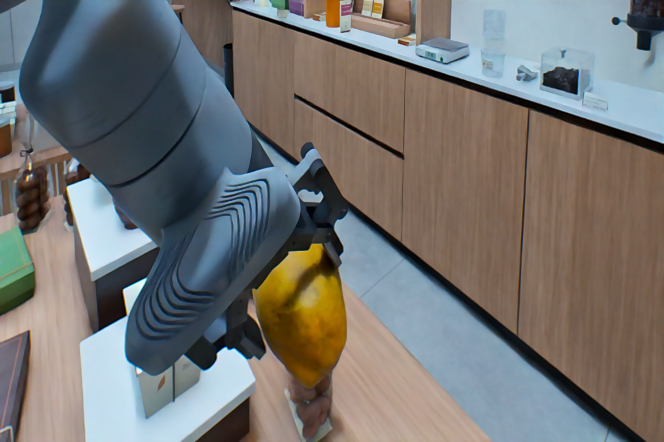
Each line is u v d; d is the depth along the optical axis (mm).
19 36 4784
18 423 507
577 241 1302
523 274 1456
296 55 2594
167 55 181
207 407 459
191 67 196
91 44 158
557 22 1655
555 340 1381
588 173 1263
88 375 494
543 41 1705
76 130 162
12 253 715
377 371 563
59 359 583
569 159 1304
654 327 1156
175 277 177
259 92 3048
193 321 171
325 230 305
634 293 1188
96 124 163
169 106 181
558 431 1294
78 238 699
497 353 1528
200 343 267
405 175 1894
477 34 1955
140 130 173
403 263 1944
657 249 1137
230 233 180
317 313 299
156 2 183
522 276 1460
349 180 2237
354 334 615
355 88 2145
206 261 176
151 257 621
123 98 165
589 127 1266
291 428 499
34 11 4861
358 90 2127
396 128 1921
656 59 1404
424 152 1792
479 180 1576
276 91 2836
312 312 299
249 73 3165
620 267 1211
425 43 1826
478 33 1950
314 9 2694
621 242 1205
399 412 515
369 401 527
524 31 1768
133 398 469
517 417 1329
